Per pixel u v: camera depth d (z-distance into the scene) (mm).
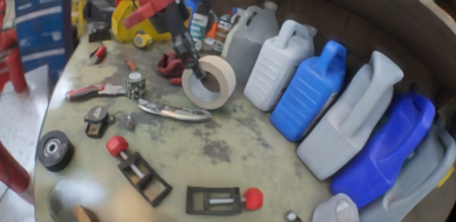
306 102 291
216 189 194
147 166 194
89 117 219
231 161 263
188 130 299
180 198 184
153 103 320
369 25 256
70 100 250
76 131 203
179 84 409
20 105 280
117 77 371
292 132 329
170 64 411
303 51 341
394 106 163
